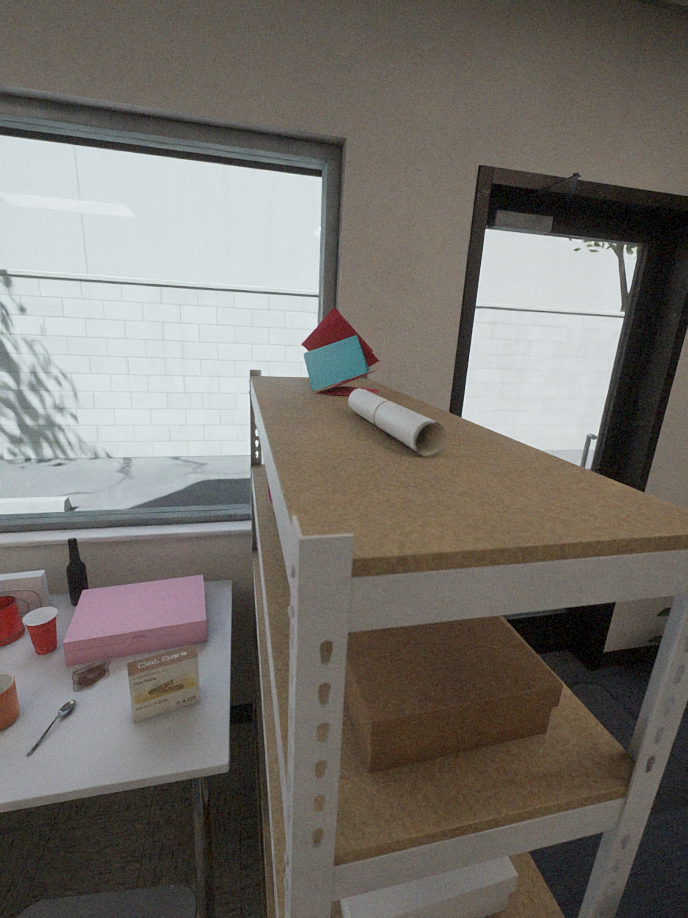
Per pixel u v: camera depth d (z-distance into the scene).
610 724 1.943
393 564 0.319
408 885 0.576
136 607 1.296
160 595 1.358
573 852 1.454
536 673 0.518
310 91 1.275
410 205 1.426
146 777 0.890
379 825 0.419
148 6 1.141
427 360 1.591
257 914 1.262
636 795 0.469
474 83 1.366
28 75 1.126
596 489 0.481
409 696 0.476
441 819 0.427
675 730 0.451
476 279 1.534
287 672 0.599
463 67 1.347
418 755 0.479
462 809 0.437
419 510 0.400
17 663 1.163
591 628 2.250
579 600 0.371
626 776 0.479
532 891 0.638
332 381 1.124
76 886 1.304
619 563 0.369
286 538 0.398
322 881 0.394
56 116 1.208
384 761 0.468
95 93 1.167
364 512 0.389
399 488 0.454
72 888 1.299
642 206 1.616
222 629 1.332
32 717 1.009
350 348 1.117
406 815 0.429
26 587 1.332
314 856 0.382
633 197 1.579
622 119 1.502
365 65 1.287
